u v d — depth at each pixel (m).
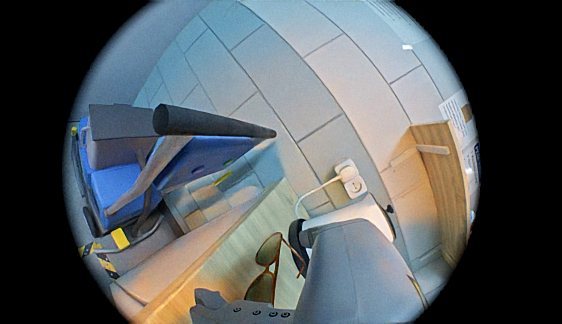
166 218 0.842
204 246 0.232
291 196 0.486
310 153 0.501
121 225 0.478
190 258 0.200
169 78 0.630
